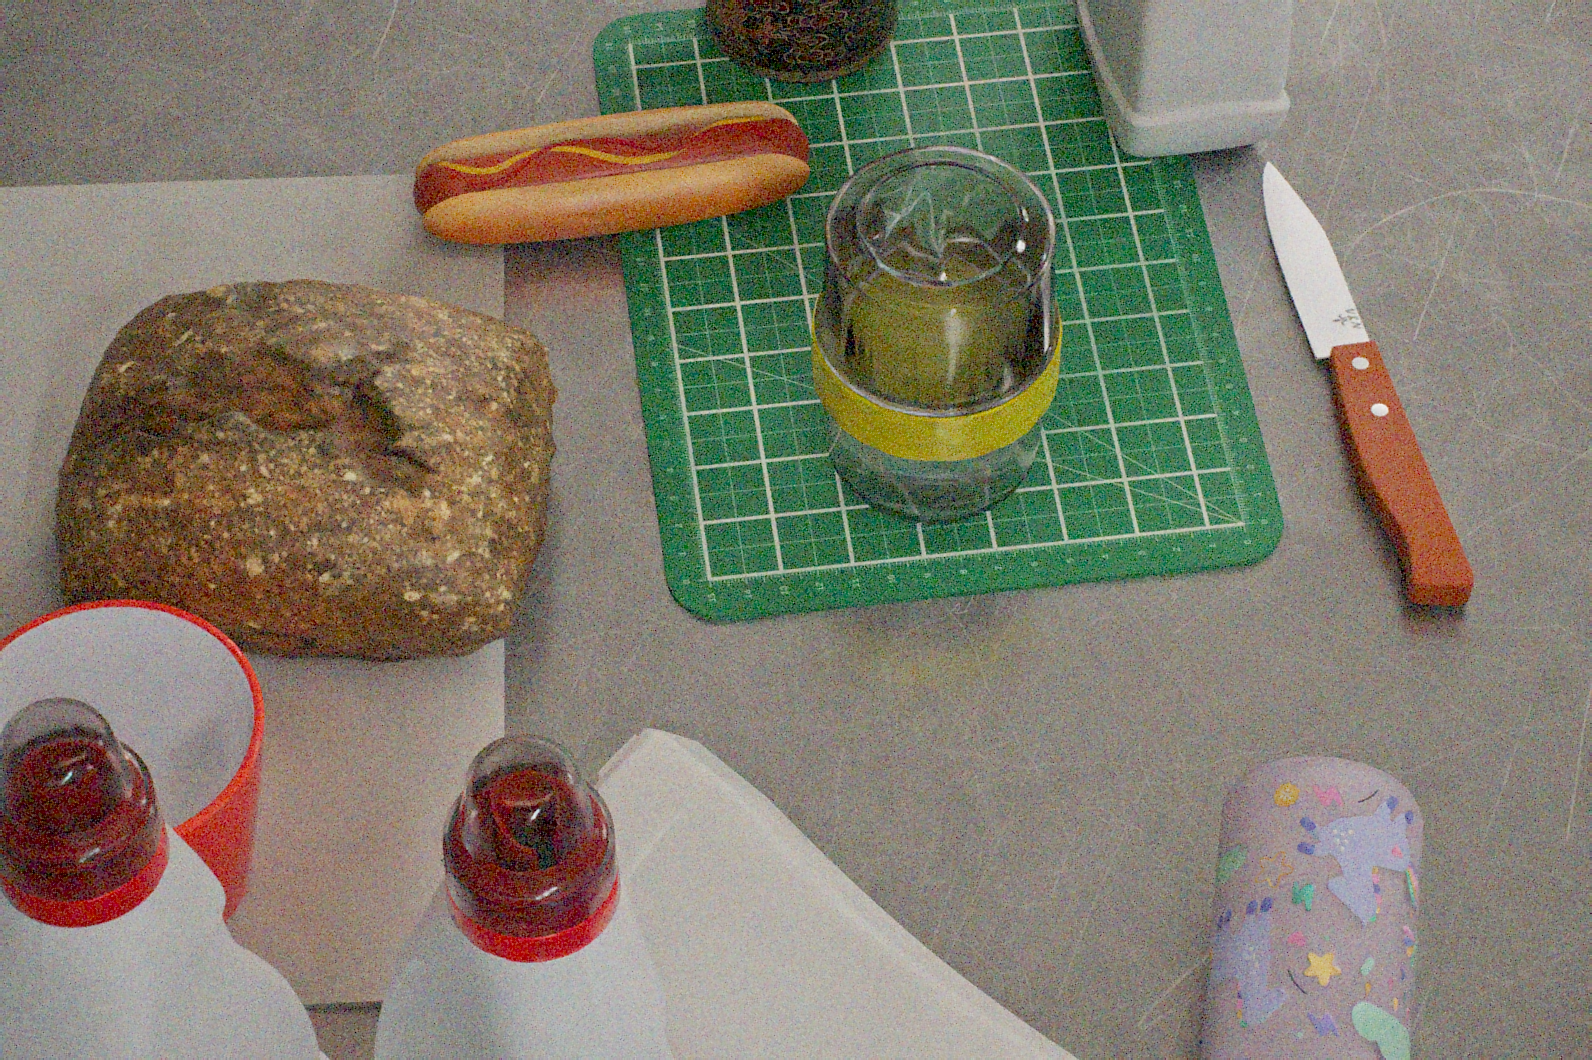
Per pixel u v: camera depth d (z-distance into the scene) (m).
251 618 1.349
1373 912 1.250
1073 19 1.581
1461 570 1.396
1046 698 1.382
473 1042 1.110
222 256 1.504
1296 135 1.546
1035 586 1.411
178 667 1.311
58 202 1.521
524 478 1.376
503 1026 1.083
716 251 1.506
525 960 1.065
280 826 1.346
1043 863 1.341
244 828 1.283
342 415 1.353
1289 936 1.243
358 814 1.349
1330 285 1.493
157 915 1.086
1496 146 1.542
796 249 1.506
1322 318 1.482
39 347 1.476
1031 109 1.551
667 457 1.445
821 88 1.558
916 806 1.355
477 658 1.389
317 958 1.314
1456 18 1.585
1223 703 1.381
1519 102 1.557
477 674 1.384
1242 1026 1.234
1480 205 1.523
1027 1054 1.210
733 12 1.542
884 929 1.248
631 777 1.276
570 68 1.569
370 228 1.512
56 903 1.065
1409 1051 1.246
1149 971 1.315
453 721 1.372
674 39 1.575
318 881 1.332
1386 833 1.267
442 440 1.353
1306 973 1.235
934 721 1.376
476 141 1.500
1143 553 1.417
